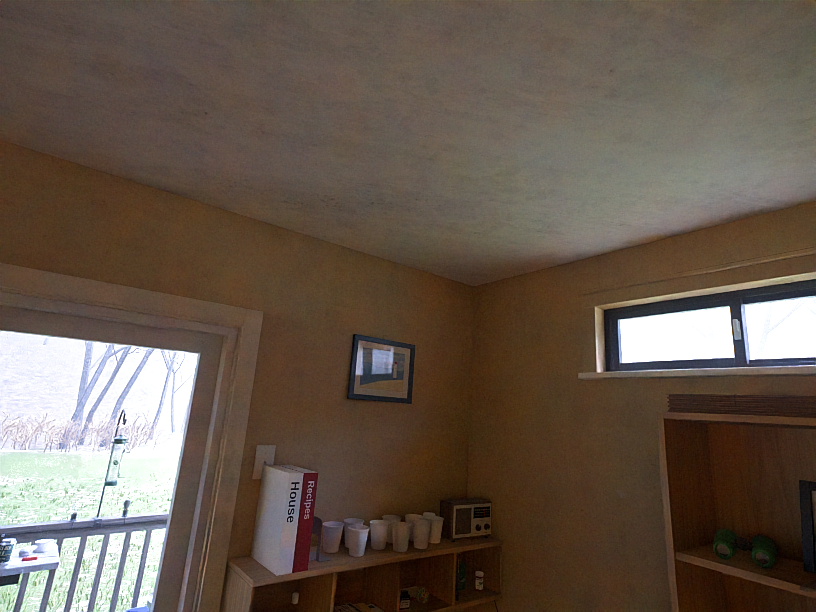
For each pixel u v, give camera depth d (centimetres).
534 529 192.6
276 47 93.8
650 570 156.3
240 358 166.3
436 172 136.2
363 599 180.7
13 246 134.2
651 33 85.4
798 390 135.2
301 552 147.7
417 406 213.7
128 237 151.6
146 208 156.1
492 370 226.7
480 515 202.4
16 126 128.9
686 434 140.2
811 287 141.8
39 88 112.4
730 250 155.3
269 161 136.5
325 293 192.6
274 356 175.4
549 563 184.8
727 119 107.1
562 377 195.3
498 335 227.9
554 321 203.7
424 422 214.9
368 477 192.8
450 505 195.2
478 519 201.5
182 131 124.8
